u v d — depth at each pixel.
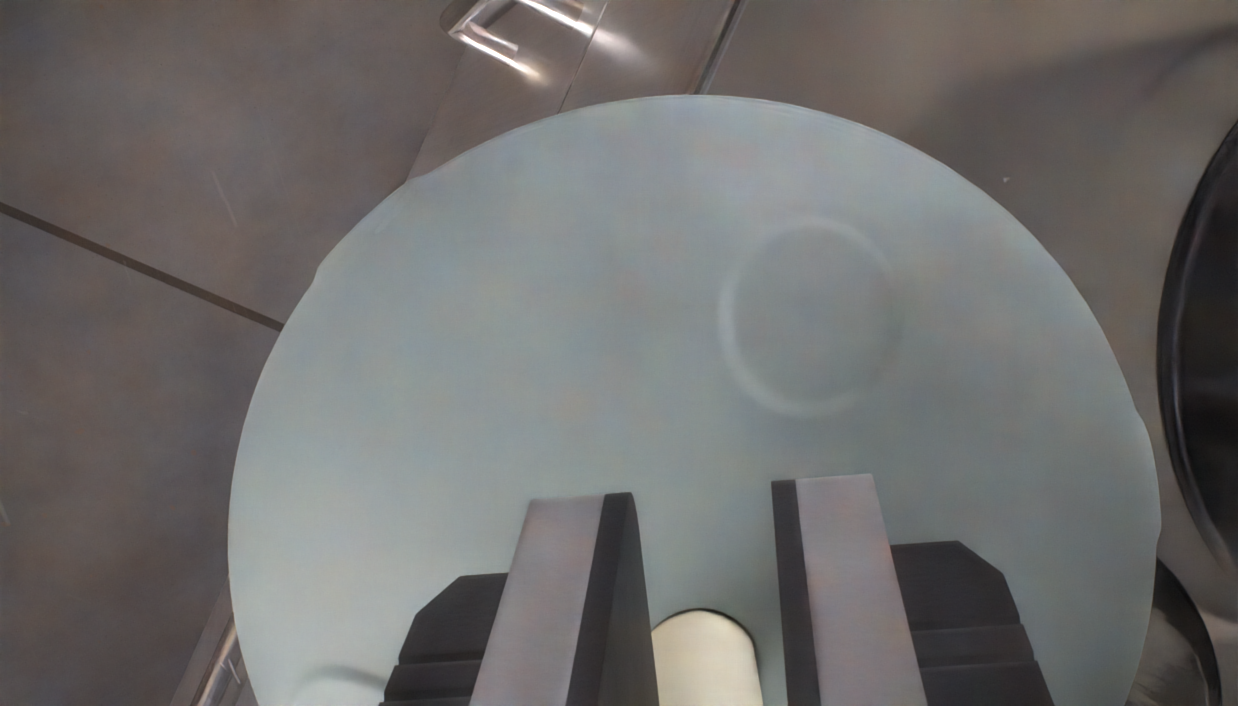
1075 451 0.128
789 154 0.127
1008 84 0.336
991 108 0.336
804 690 0.073
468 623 0.093
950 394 0.123
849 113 0.328
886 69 0.329
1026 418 0.125
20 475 1.132
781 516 0.093
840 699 0.072
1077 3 0.338
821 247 0.122
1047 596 0.127
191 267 1.146
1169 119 0.346
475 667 0.087
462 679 0.086
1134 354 0.350
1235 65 0.349
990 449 0.124
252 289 1.158
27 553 1.139
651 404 0.121
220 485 1.167
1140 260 0.348
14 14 1.101
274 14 1.143
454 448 0.123
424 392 0.124
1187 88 0.347
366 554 0.126
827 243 0.122
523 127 0.136
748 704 0.110
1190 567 0.359
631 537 0.099
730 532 0.121
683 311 0.121
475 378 0.123
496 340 0.123
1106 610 0.131
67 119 1.116
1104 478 0.130
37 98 1.110
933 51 0.331
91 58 1.116
